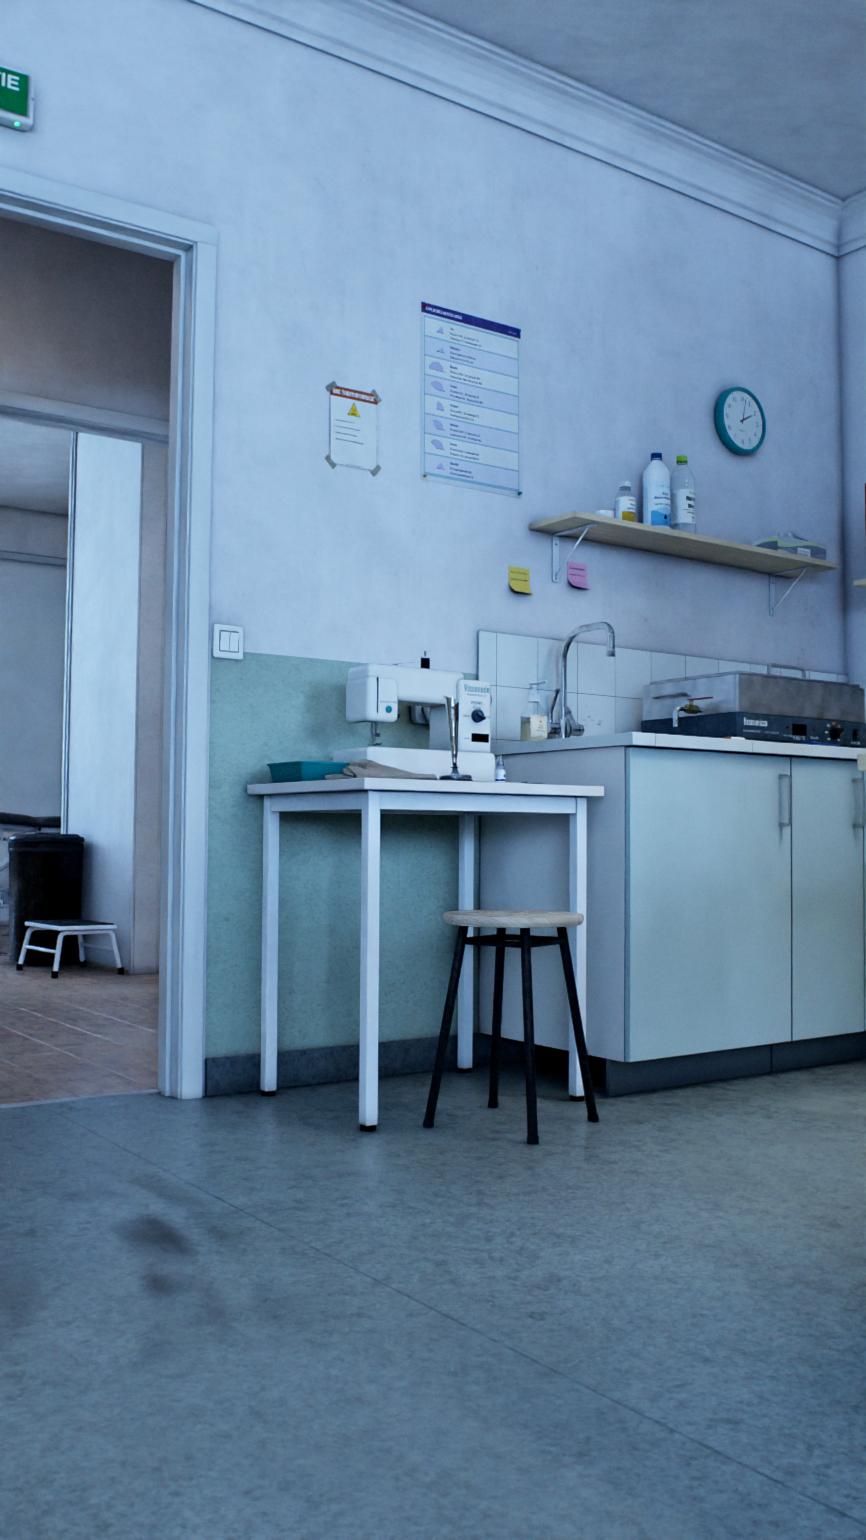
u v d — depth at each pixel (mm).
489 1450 1319
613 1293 1790
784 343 4480
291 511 3349
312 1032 3326
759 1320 1685
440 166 3663
